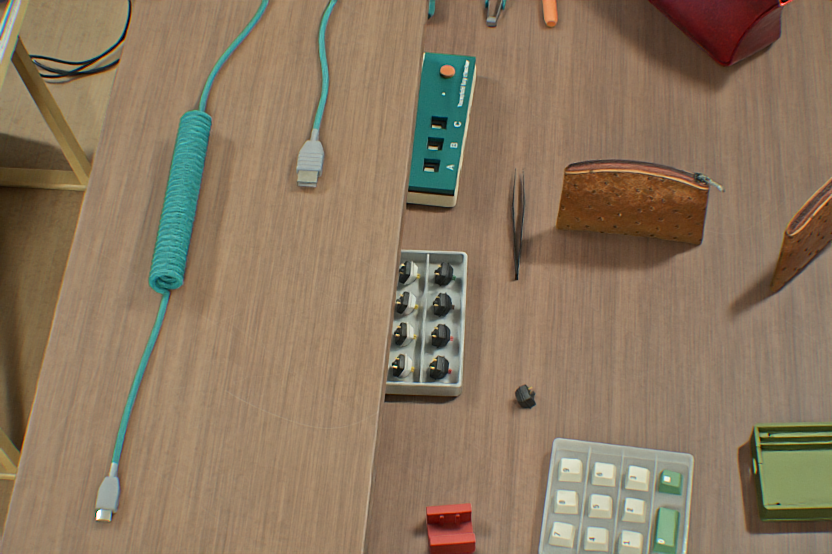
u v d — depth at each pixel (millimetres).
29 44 1604
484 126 1564
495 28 1637
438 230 1494
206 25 1168
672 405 1387
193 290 1036
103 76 1578
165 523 943
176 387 995
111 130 1112
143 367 999
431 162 1514
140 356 1008
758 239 1486
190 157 1074
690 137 1555
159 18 1172
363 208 1072
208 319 1024
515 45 1624
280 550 933
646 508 1332
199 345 1013
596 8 1652
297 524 942
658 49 1620
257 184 1084
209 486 957
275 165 1093
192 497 952
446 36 1631
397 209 1071
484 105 1579
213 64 1146
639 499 1337
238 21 1169
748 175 1528
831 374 1403
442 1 1659
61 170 1512
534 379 1403
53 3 1636
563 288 1457
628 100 1582
